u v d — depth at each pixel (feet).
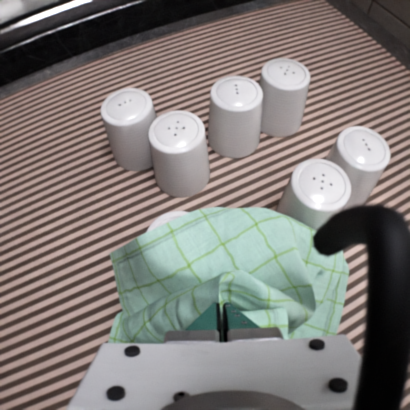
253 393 0.281
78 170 1.276
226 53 1.591
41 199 1.218
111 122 1.070
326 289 0.957
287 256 0.825
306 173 0.953
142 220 1.169
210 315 0.579
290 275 0.821
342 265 0.983
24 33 1.589
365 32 1.697
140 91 1.132
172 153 1.007
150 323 0.823
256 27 1.698
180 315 0.738
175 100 1.440
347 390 0.310
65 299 1.037
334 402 0.295
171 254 0.838
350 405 0.292
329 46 1.620
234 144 1.215
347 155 0.988
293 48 1.609
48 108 1.446
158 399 0.316
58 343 0.969
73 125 1.389
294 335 0.969
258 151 1.301
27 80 1.556
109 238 1.139
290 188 0.958
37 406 0.875
